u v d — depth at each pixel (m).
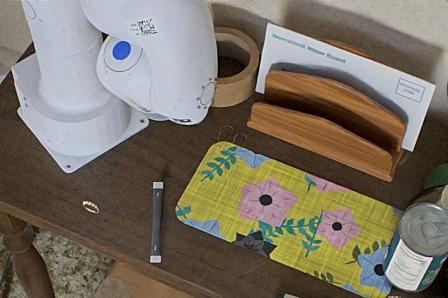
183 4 0.780
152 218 1.098
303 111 1.151
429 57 1.128
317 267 1.073
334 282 1.065
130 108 1.163
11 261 1.940
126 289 1.586
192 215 1.100
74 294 1.909
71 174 1.123
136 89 0.876
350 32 1.154
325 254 1.081
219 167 1.131
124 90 0.882
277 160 1.140
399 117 1.084
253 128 1.158
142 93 0.877
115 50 0.871
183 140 1.149
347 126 1.138
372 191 1.123
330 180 1.129
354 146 1.099
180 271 1.068
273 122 1.130
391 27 1.112
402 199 1.119
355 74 1.090
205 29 0.821
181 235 1.089
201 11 0.802
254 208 1.106
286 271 1.071
